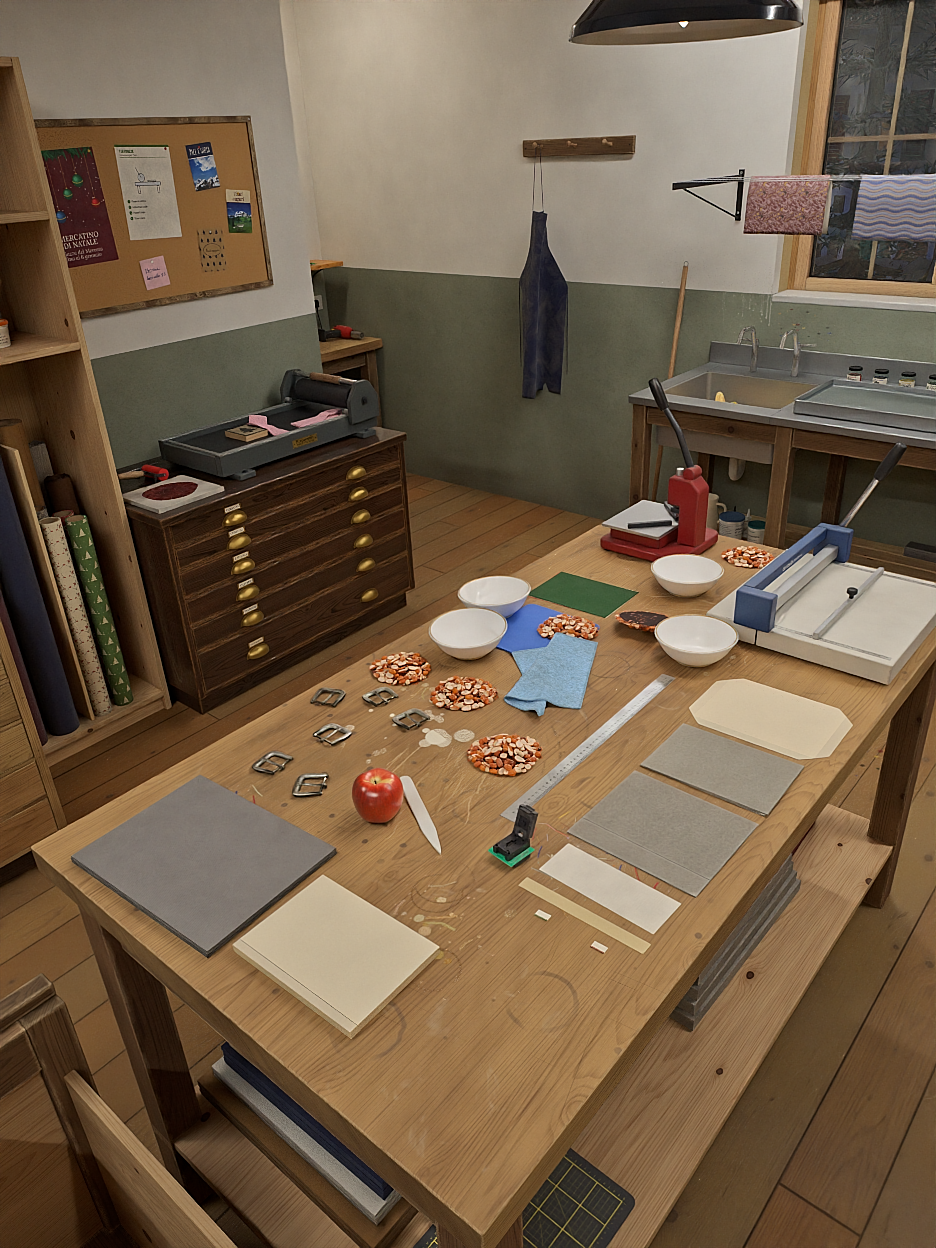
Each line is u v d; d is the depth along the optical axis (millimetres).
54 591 2936
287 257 3727
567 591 2094
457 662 1835
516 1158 939
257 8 3334
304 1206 1559
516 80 4174
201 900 1266
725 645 1795
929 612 1828
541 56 4053
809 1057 2000
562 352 4581
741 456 3512
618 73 3862
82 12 2891
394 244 5018
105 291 3180
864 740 1555
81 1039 2123
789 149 3566
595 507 4826
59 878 1359
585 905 1242
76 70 2924
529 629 1935
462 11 4215
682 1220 1713
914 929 2302
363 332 5435
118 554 3129
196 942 1199
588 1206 1536
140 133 3122
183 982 1167
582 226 4244
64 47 2879
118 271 3195
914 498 3753
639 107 3860
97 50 2956
